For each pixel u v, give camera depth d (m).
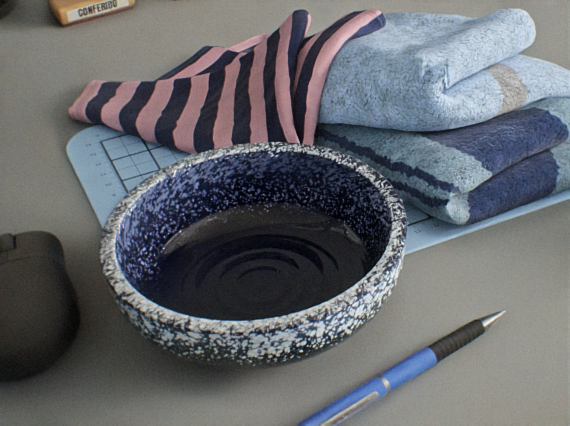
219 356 0.557
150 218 0.645
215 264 0.650
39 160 0.768
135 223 0.634
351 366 0.598
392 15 0.791
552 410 0.567
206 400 0.583
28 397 0.590
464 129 0.700
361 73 0.713
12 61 0.881
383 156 0.701
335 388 0.586
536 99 0.712
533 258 0.663
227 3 0.945
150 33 0.908
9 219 0.715
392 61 0.700
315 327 0.554
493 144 0.677
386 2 0.934
